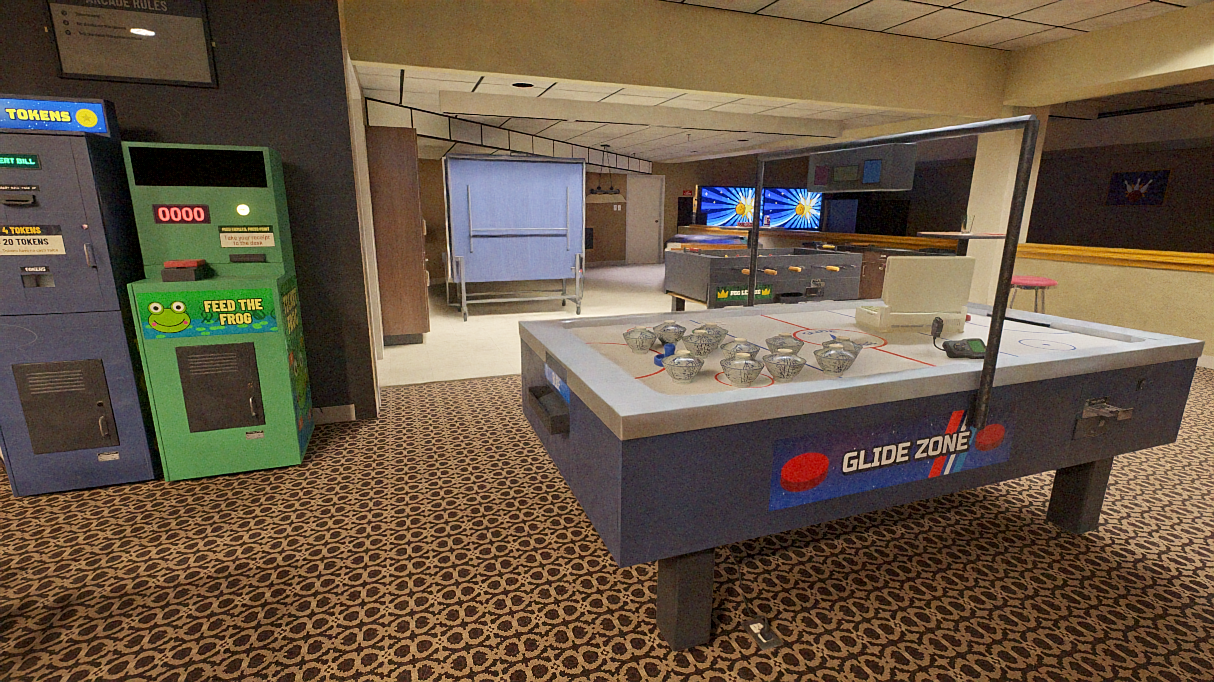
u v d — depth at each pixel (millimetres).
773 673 1519
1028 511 2347
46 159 2166
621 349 1923
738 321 2417
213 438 2542
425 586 1860
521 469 2697
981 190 5880
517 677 1501
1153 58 4180
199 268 2463
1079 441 1854
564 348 1812
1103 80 4481
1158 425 2000
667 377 1607
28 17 2454
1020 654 1589
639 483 1288
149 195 2421
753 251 2567
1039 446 1784
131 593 1818
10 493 2444
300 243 3010
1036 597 1824
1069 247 5392
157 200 2434
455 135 6487
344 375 3238
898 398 1510
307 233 3011
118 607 1754
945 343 1855
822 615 1738
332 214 3032
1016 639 1645
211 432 2534
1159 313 4798
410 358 4669
